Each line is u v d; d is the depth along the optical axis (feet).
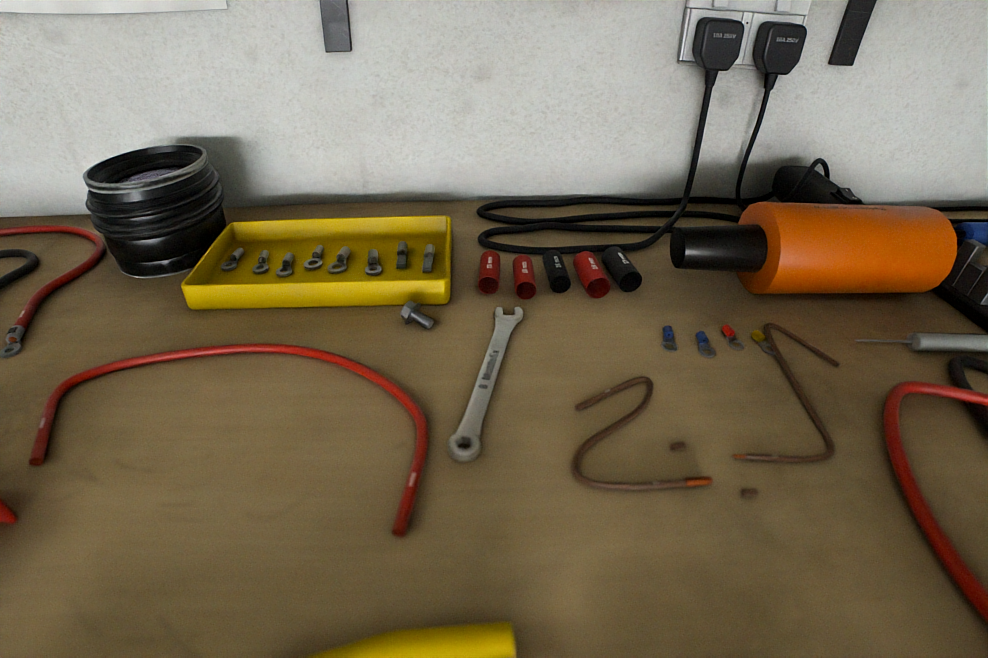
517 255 1.504
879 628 0.672
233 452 0.919
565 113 1.663
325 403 1.025
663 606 0.704
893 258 1.219
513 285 1.376
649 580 0.736
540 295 1.340
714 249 1.256
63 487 0.842
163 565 0.738
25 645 0.647
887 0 1.481
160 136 1.632
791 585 0.722
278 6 1.438
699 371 1.109
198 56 1.501
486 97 1.625
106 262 1.476
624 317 1.267
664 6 1.481
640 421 0.994
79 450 0.908
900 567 0.741
